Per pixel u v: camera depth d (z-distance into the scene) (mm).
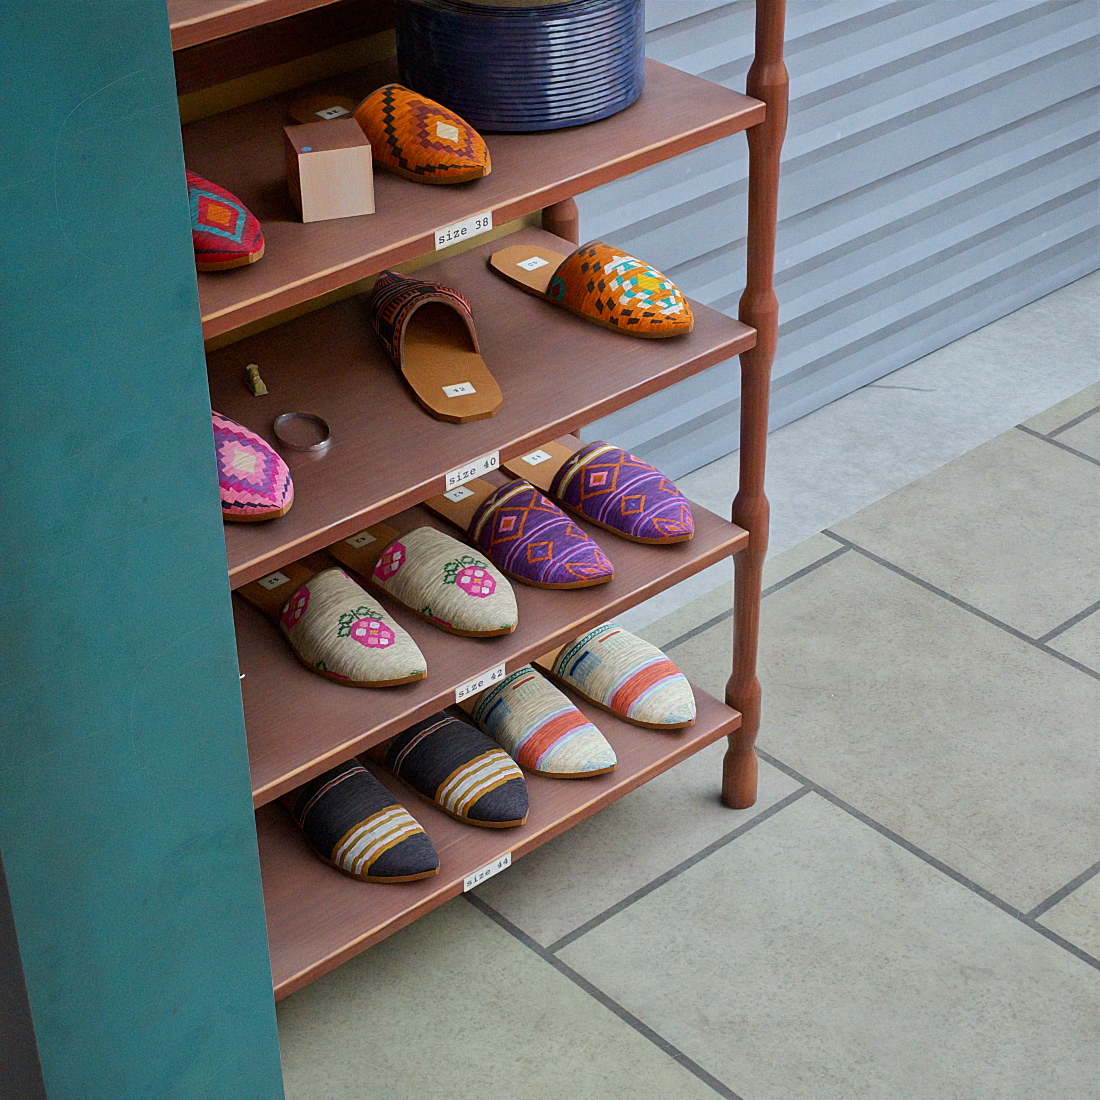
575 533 2279
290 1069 2231
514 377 2139
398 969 2345
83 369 1351
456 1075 2221
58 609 1412
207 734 1543
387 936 2206
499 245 2375
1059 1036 2253
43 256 1300
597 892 2438
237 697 1548
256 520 1922
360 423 2072
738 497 2345
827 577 2930
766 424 2296
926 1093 2193
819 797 2564
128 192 1322
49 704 1438
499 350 2184
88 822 1501
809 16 2921
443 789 2326
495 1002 2303
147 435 1404
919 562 2956
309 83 2149
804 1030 2265
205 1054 1674
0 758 1429
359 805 2270
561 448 2468
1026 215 3448
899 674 2755
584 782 2370
